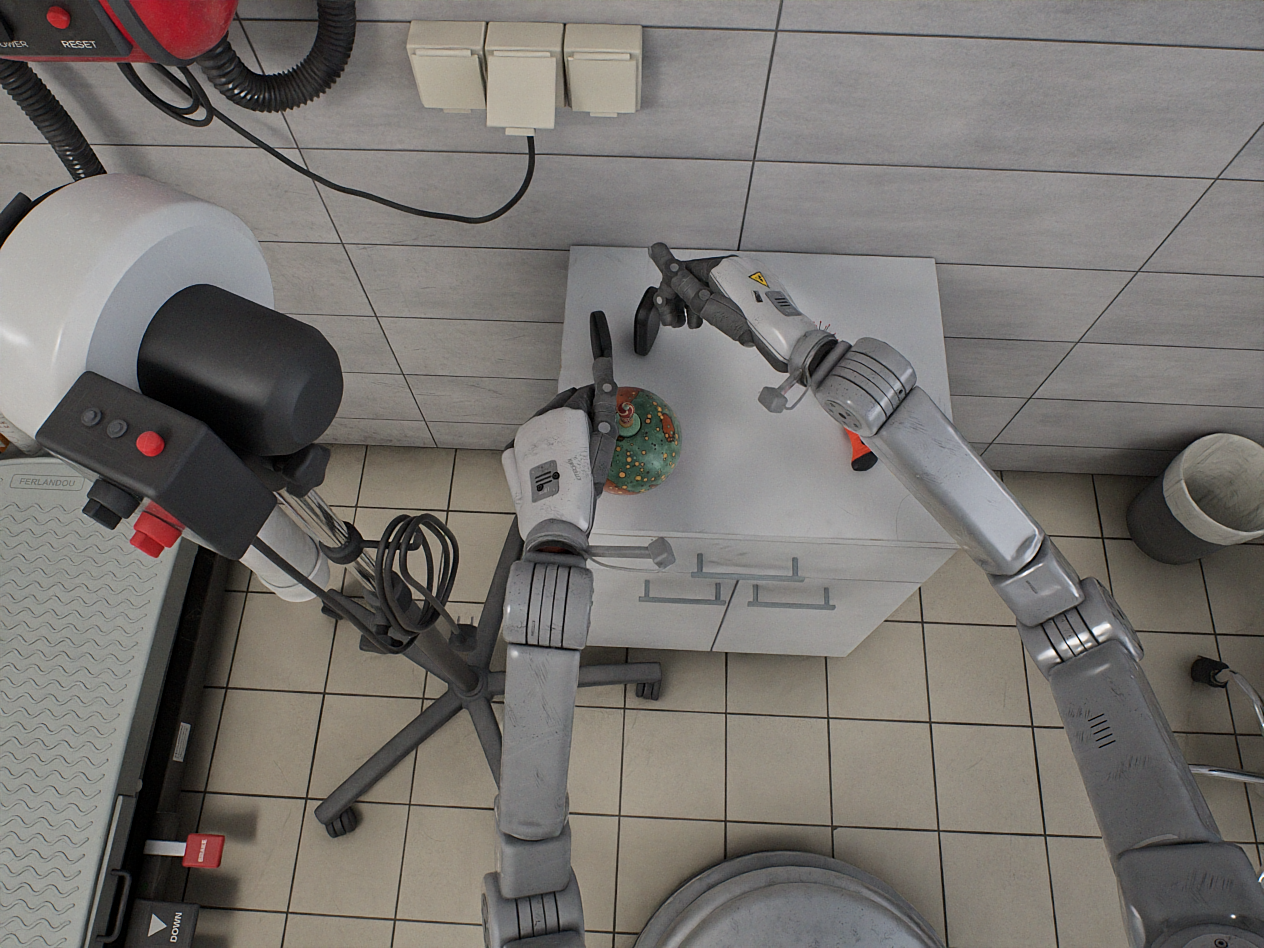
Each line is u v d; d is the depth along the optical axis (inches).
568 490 35.72
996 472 78.75
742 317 39.10
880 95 41.30
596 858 66.87
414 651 67.69
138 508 24.19
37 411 22.98
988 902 65.33
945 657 72.44
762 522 45.57
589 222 50.72
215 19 30.51
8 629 62.15
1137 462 75.87
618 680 67.50
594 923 65.14
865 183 46.70
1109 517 76.98
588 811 68.18
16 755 58.83
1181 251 50.28
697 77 40.91
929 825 67.48
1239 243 49.35
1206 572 74.94
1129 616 73.56
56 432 21.44
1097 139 43.00
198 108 41.20
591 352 49.58
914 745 69.78
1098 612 40.41
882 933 54.78
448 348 64.24
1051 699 71.02
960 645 72.81
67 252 22.00
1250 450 69.17
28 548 64.47
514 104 37.98
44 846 56.60
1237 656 72.14
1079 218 48.25
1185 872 29.70
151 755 66.14
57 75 42.38
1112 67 39.09
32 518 65.39
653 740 70.18
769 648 68.55
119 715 59.81
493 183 48.12
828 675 72.00
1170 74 39.23
